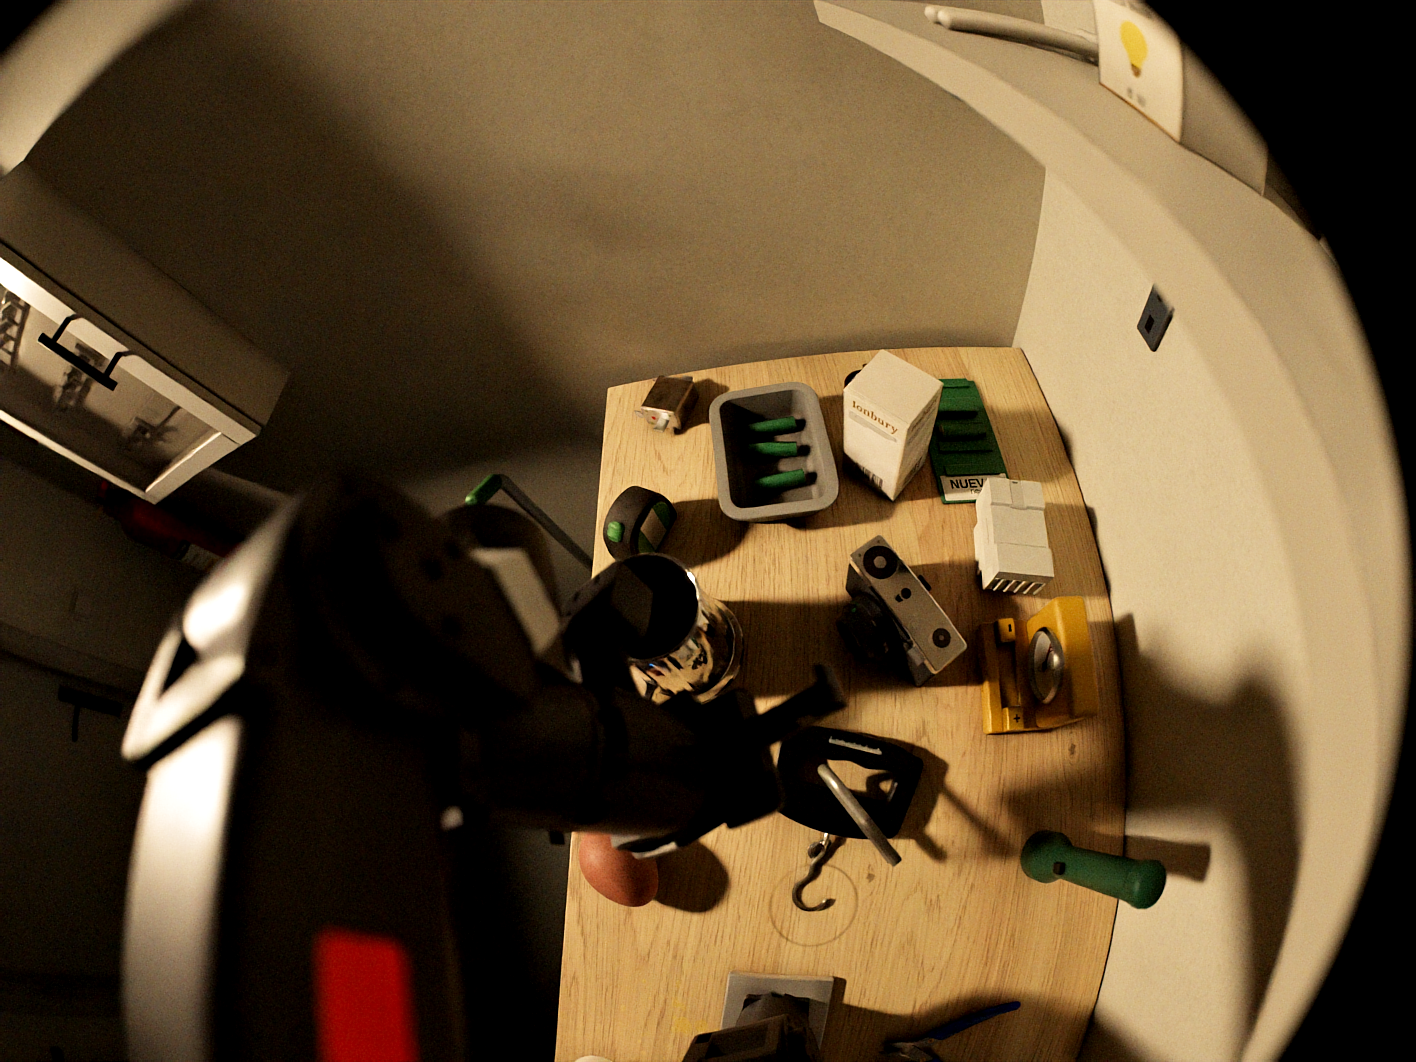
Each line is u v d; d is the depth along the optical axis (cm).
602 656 22.7
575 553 94.8
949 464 39.5
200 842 5.0
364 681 8.2
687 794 18.8
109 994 69.3
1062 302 27.6
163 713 7.1
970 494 37.9
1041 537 29.9
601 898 40.9
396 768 8.8
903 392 32.2
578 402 65.7
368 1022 5.1
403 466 82.9
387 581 8.7
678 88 24.6
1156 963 13.3
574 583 133.6
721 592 45.6
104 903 85.8
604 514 53.3
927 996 27.0
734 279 43.7
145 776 112.4
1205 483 14.9
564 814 15.7
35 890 63.8
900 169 27.0
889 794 33.4
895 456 35.4
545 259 43.4
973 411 38.7
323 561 8.4
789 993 31.3
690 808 19.2
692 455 51.3
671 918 38.0
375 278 44.6
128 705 110.6
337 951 5.4
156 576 115.7
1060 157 5.5
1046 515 34.4
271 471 83.9
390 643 9.3
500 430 72.6
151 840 5.9
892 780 34.5
